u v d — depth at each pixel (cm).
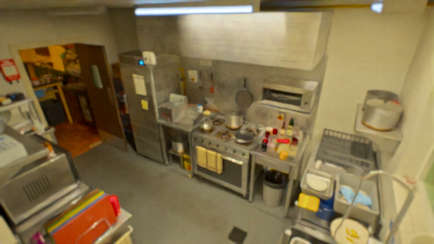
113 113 395.2
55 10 282.9
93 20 390.6
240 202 310.4
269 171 307.5
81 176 366.3
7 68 303.5
